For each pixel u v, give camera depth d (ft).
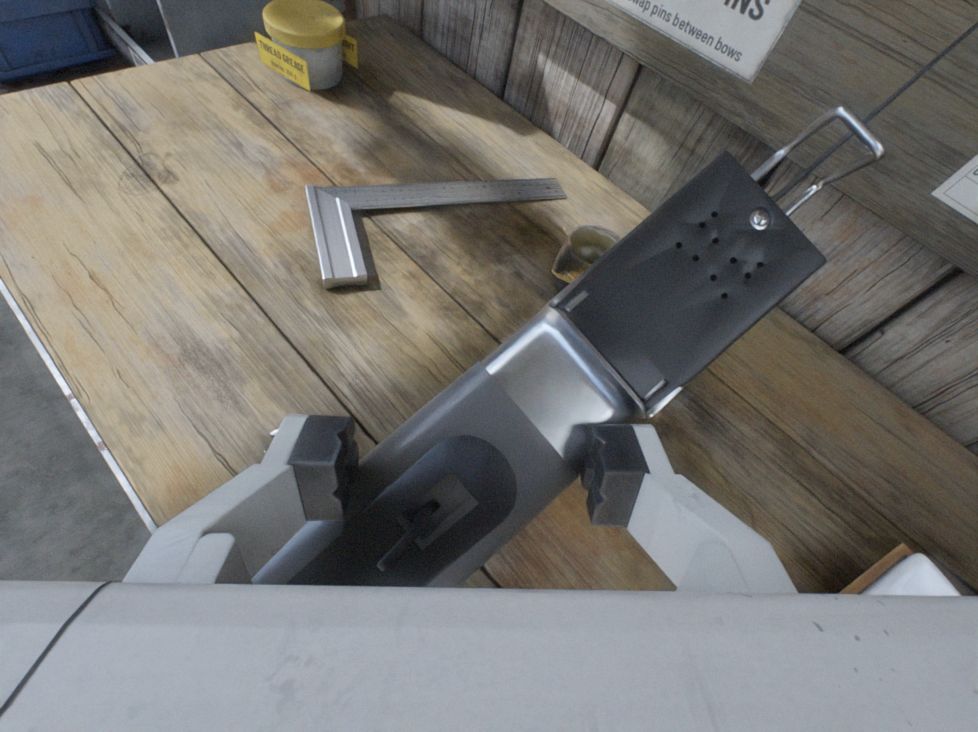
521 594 0.225
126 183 1.603
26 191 1.515
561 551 1.209
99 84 1.844
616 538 1.251
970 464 1.591
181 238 1.522
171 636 0.199
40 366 4.198
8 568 3.402
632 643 0.206
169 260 1.470
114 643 0.196
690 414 1.500
